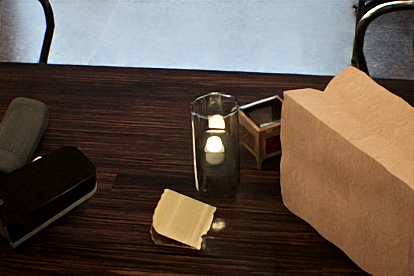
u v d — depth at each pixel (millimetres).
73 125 2170
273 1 4698
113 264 1776
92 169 1869
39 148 2099
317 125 1690
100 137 2125
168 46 4360
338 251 1780
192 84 2296
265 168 2006
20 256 1802
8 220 1773
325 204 1749
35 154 2081
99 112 2210
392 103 1709
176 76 2329
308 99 1735
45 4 2722
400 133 1655
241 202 1915
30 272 1763
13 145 1969
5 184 1830
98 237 1842
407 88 2245
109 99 2255
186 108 2209
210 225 1860
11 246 1827
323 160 1704
